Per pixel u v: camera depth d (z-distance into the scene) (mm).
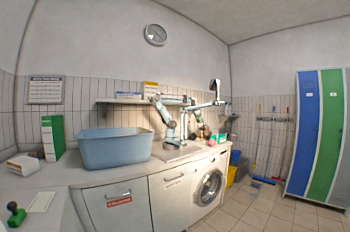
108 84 1018
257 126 1964
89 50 873
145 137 730
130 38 1105
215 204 1252
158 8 1271
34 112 614
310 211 734
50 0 527
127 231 553
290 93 1463
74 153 751
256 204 1183
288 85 1479
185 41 1577
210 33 1951
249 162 2061
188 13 1481
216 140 1169
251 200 1283
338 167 625
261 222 877
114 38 1003
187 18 1589
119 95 926
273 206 1057
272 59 1647
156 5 1248
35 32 524
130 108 1166
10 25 298
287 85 1493
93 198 457
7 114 418
